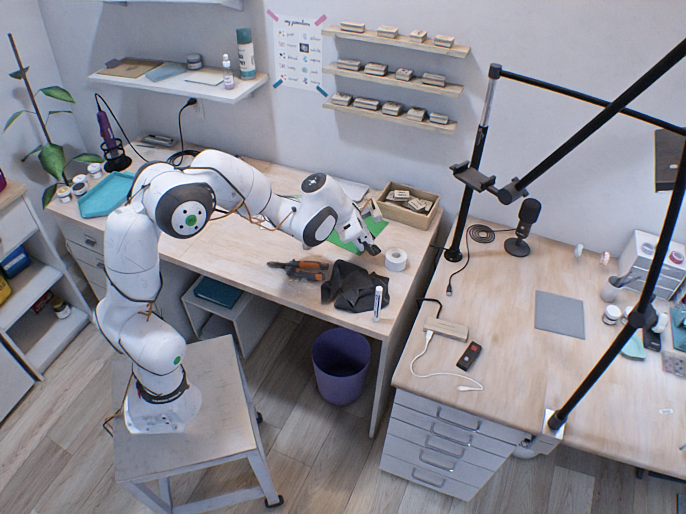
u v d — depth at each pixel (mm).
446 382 1077
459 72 1236
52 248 1746
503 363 1113
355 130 1518
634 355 1110
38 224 1646
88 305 2195
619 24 959
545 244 1438
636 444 928
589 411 1002
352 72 1299
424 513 1499
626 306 1239
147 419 1088
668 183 771
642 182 1192
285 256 1383
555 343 1153
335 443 1704
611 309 1180
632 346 1132
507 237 1462
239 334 1843
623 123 1115
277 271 1337
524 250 1401
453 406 1060
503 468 1611
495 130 1305
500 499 1522
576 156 1241
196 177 844
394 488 1571
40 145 1872
